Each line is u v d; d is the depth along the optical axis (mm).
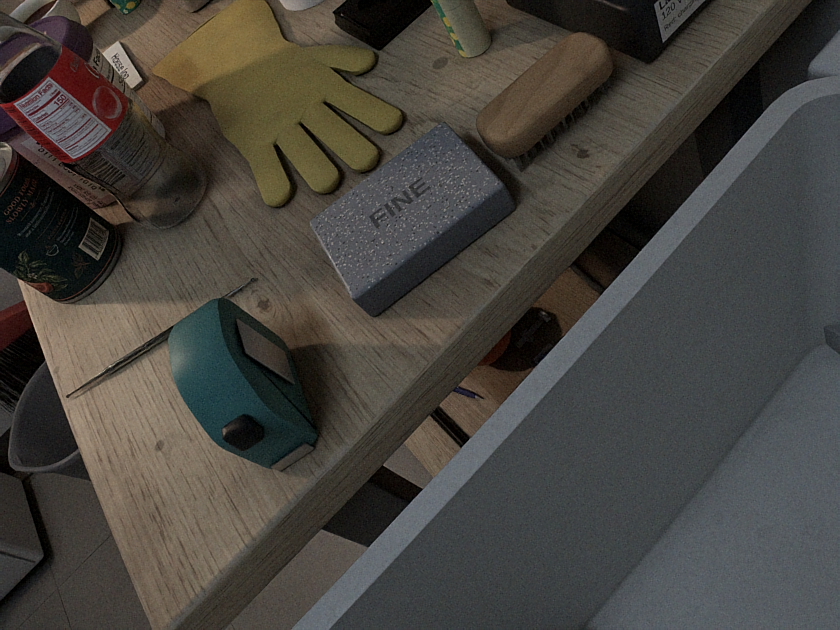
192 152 530
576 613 533
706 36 418
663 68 414
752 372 555
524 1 472
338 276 405
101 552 1383
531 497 401
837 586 519
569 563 480
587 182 383
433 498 348
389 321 373
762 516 567
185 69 594
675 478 544
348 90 493
